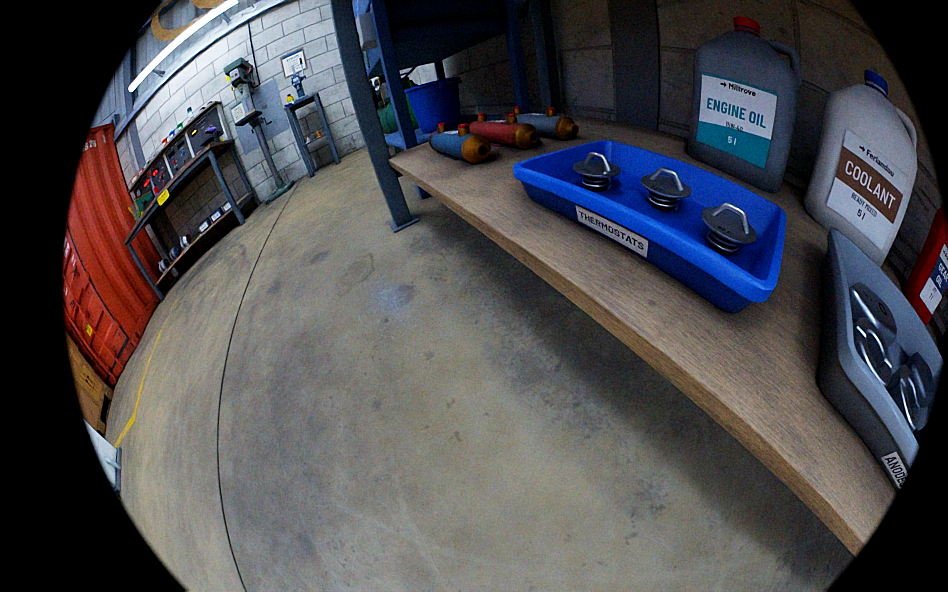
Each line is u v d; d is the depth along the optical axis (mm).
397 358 379
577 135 483
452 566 160
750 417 82
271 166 1769
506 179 324
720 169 312
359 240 692
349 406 320
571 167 284
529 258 208
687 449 218
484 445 272
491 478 241
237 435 254
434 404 318
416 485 236
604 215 175
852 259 92
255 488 189
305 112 1829
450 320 425
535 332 386
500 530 193
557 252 198
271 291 585
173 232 1193
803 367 84
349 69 385
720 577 75
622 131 506
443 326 417
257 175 1812
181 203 1174
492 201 279
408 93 759
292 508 184
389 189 620
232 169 1552
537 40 603
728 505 145
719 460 193
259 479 204
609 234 191
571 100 762
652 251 161
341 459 256
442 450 270
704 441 218
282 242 852
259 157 1731
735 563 79
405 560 161
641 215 152
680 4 267
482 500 221
